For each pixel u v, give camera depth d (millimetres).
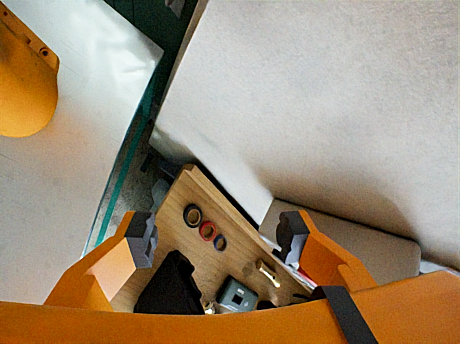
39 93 229
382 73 55
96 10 287
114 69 316
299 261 81
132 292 399
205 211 488
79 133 294
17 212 250
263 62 93
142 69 343
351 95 70
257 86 111
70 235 296
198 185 472
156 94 832
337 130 90
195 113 216
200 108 196
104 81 308
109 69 311
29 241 261
